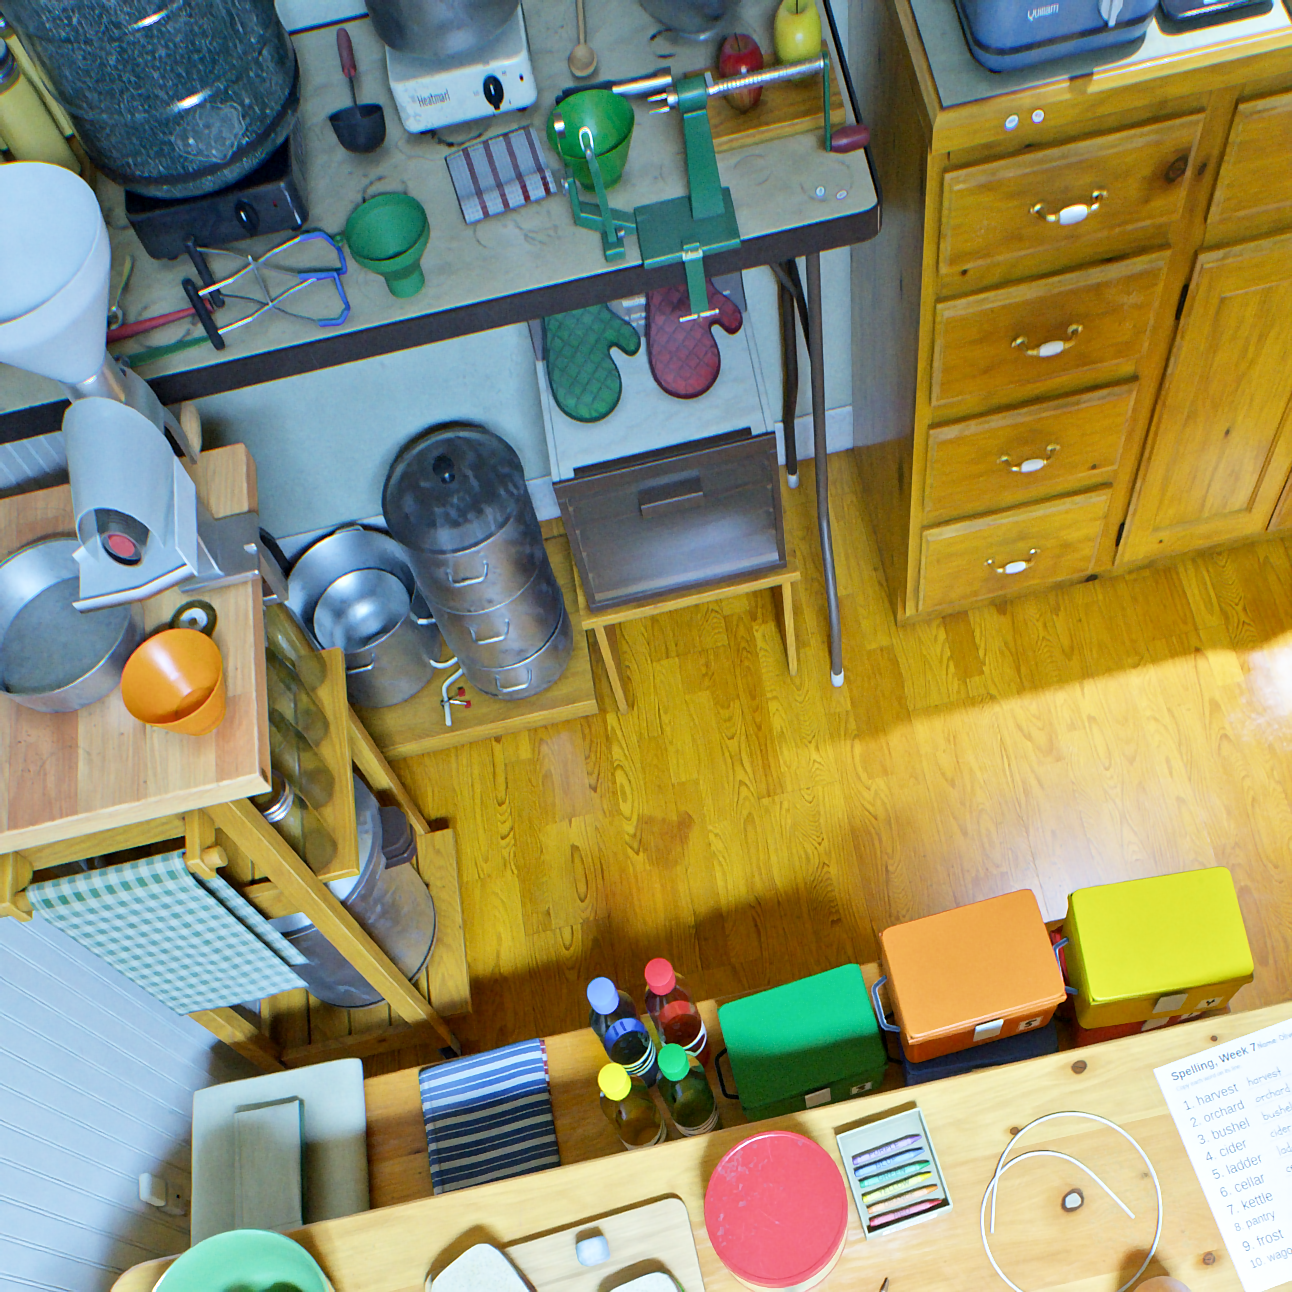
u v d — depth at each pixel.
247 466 1.363
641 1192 1.183
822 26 1.496
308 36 1.564
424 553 1.877
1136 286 1.610
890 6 1.456
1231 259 1.603
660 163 1.446
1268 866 2.063
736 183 1.427
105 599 1.179
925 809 2.146
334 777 1.554
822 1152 1.102
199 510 1.271
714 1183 1.102
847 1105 1.194
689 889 2.134
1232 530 2.095
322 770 1.559
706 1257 1.159
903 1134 1.178
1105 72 1.357
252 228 1.416
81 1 1.182
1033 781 2.146
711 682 2.260
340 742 1.570
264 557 1.319
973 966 1.342
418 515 1.878
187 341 1.414
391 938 1.837
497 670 2.142
